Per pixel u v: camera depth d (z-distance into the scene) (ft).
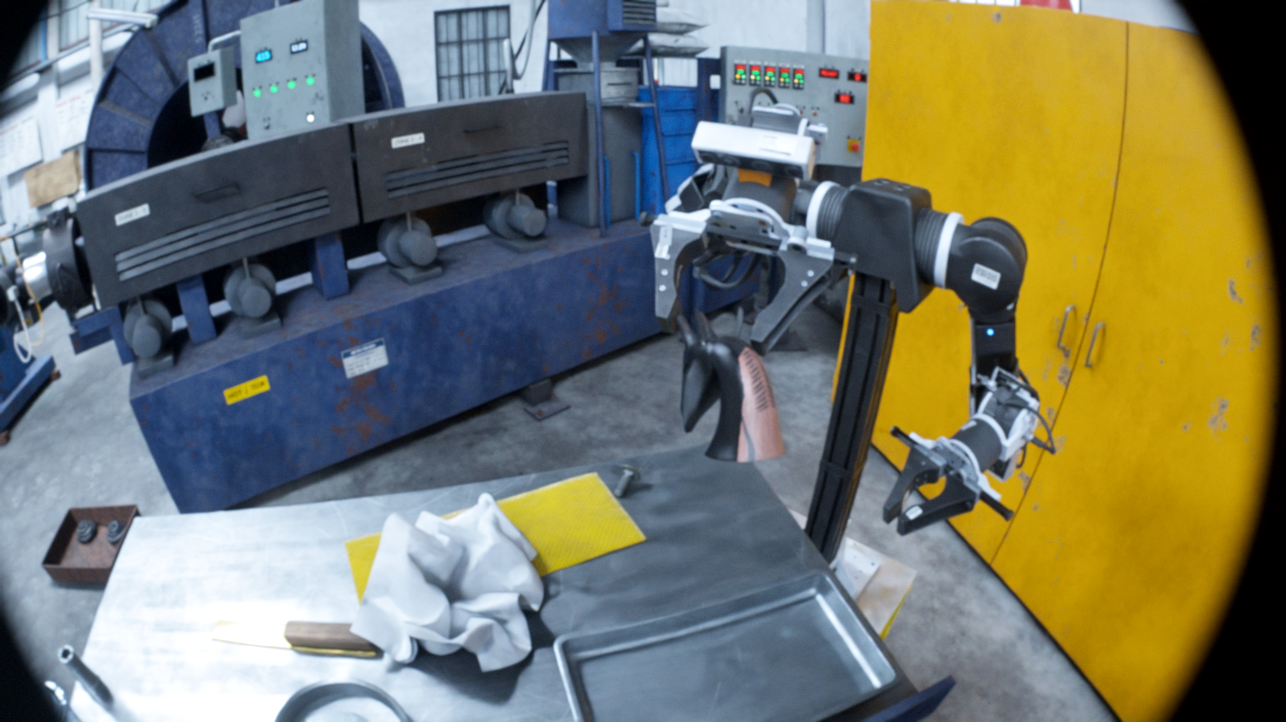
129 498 6.041
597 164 8.012
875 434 6.973
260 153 5.218
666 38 8.796
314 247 6.310
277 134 5.887
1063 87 3.421
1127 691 2.956
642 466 2.743
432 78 18.557
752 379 1.296
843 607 1.857
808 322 10.703
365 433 6.687
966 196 4.911
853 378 2.737
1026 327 4.425
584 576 2.150
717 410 8.197
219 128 9.025
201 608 1.812
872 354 2.651
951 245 2.122
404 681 1.682
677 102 8.615
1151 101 2.603
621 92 8.148
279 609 1.887
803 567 2.142
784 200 1.473
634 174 8.941
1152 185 2.817
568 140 7.785
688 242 1.503
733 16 12.245
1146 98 2.640
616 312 8.756
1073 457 3.950
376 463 7.144
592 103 8.007
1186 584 2.587
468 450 7.434
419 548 1.864
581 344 8.523
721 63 7.973
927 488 6.032
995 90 4.185
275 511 2.383
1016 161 4.180
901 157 5.729
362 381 6.446
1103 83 3.003
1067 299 3.903
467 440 7.626
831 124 7.989
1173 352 2.854
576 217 8.935
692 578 2.129
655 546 2.287
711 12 13.235
